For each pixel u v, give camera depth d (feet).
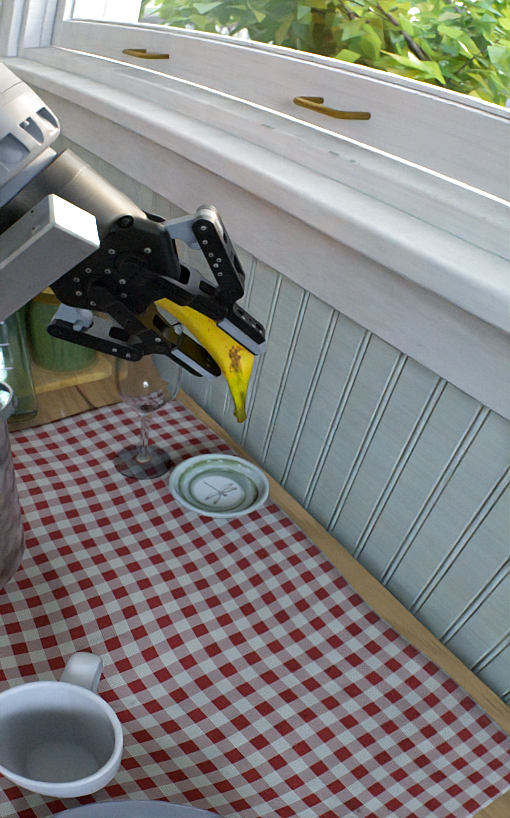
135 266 1.166
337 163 1.647
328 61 1.793
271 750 1.466
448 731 1.538
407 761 1.458
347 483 2.051
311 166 1.729
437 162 1.576
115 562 1.886
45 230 0.880
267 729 1.515
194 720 1.515
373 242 1.426
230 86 2.133
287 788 1.377
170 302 1.422
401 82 1.617
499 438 1.502
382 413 1.808
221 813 1.298
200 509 2.001
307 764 1.440
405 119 1.605
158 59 2.432
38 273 0.949
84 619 1.718
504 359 1.359
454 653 1.876
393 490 1.876
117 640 1.677
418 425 1.707
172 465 2.253
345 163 1.624
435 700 1.618
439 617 1.885
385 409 1.793
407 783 1.398
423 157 1.605
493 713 1.594
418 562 1.887
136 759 1.406
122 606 1.766
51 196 0.908
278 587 1.876
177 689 1.581
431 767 1.441
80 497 2.082
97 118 2.558
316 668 1.673
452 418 1.602
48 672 1.575
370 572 2.104
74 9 2.982
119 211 1.112
